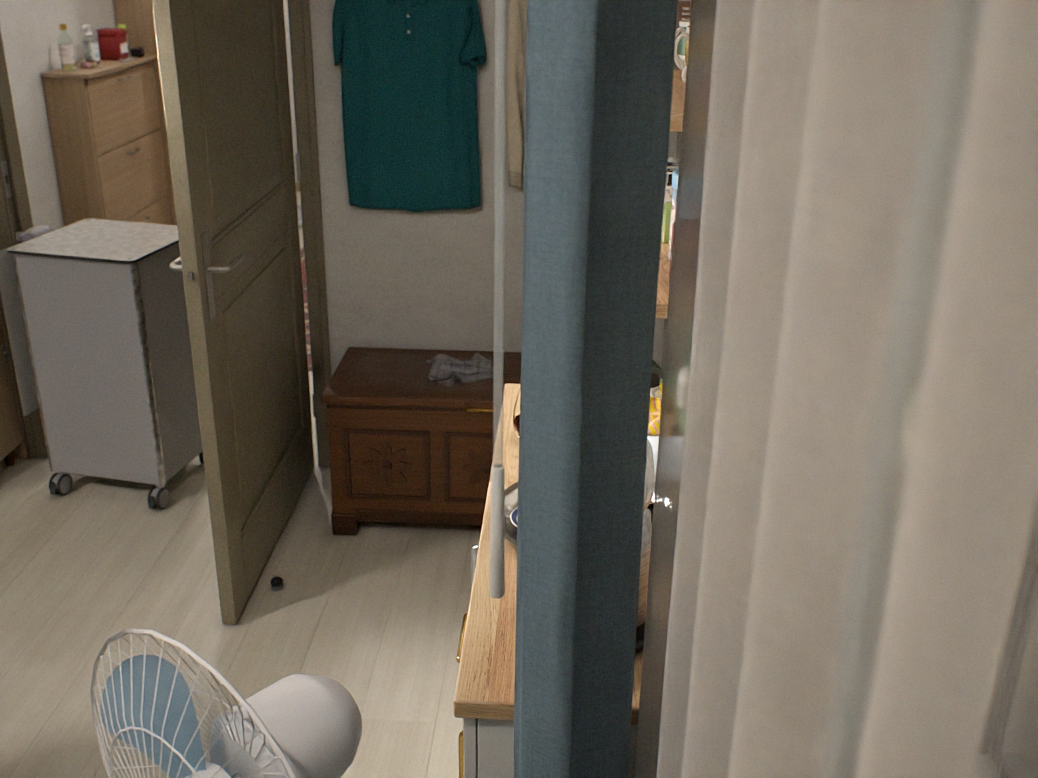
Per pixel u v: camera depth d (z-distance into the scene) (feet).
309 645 9.735
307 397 12.457
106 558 11.030
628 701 3.679
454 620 10.126
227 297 9.470
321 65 11.163
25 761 8.324
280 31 10.817
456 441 11.031
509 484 6.629
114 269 10.957
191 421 12.359
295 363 11.942
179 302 11.834
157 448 11.693
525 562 3.335
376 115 11.163
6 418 12.542
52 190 17.171
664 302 5.348
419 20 10.771
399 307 12.163
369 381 11.212
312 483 12.603
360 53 10.942
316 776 3.655
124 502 12.115
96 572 10.787
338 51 10.934
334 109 11.333
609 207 2.976
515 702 4.048
